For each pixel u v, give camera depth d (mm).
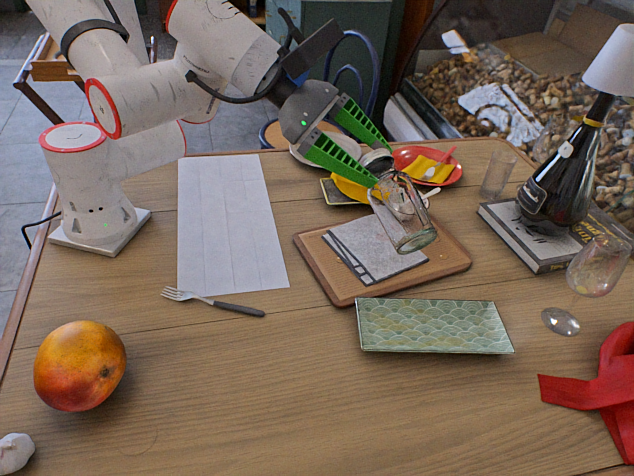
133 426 687
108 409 704
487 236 1098
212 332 826
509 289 967
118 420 692
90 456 651
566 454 706
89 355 648
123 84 576
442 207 1174
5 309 1760
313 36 537
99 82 565
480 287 965
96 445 663
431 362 813
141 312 848
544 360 836
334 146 590
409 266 974
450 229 1107
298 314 872
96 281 897
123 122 581
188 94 631
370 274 945
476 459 689
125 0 812
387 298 888
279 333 835
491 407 756
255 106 3247
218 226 1049
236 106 3223
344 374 781
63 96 3127
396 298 890
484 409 752
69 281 892
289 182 1207
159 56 3806
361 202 1123
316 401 739
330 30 572
